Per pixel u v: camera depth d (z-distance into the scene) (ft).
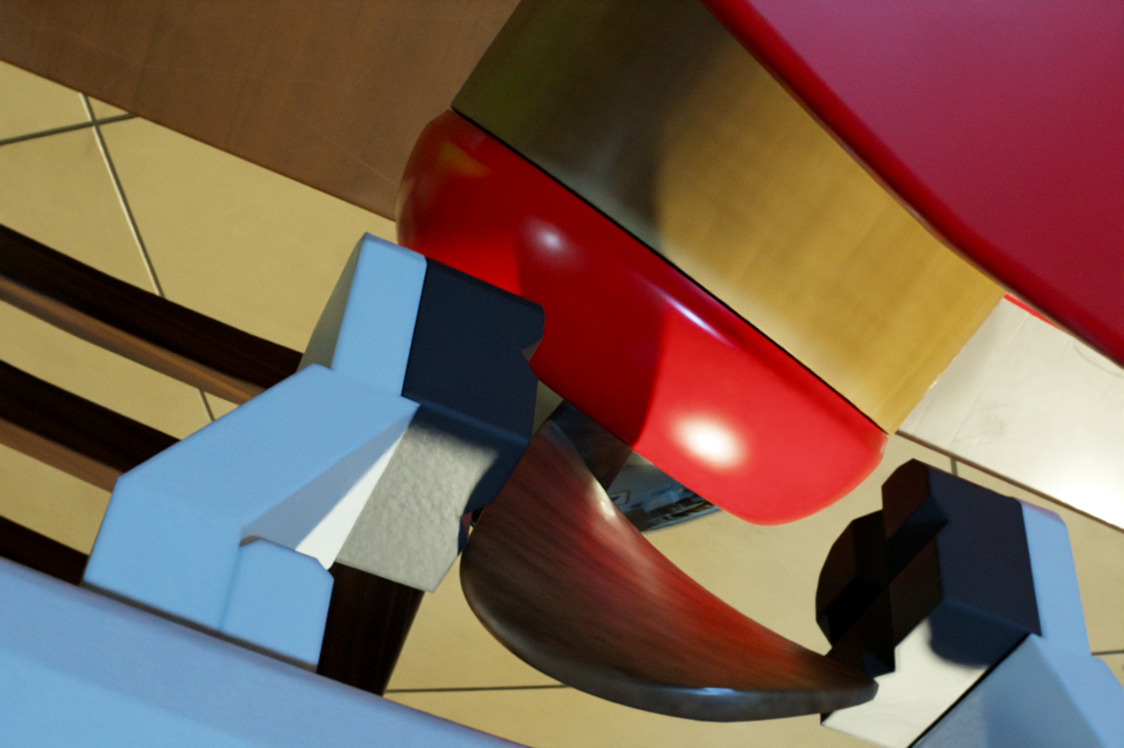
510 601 0.384
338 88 1.100
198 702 0.252
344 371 0.360
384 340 0.372
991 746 0.413
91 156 4.154
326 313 0.411
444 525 0.390
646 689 0.357
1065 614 0.415
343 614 1.667
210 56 1.103
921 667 0.416
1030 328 1.102
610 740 5.005
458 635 4.868
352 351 0.365
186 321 1.931
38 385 1.795
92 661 0.248
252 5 1.076
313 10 1.070
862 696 0.381
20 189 4.256
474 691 4.995
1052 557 0.429
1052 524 0.440
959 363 1.129
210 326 1.938
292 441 0.336
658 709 0.357
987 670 0.415
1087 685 0.398
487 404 0.374
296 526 0.347
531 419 0.377
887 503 0.446
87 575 0.288
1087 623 4.403
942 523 0.423
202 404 4.555
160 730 0.244
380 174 1.132
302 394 0.348
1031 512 0.440
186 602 0.295
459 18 1.055
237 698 0.256
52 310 1.898
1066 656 0.403
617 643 0.375
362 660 1.641
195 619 0.293
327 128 1.119
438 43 1.068
